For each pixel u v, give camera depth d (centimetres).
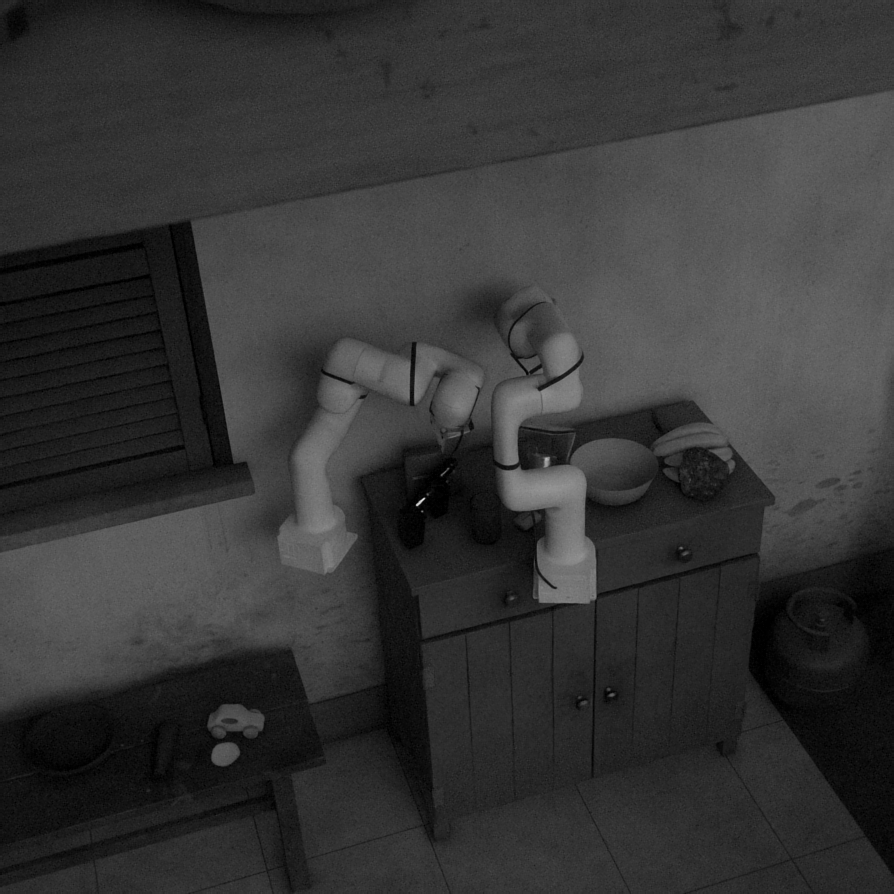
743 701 341.9
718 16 80.4
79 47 70.2
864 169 315.8
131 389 292.2
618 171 295.9
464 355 310.3
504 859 332.8
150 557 314.6
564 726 326.3
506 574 292.7
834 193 317.0
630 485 308.6
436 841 338.1
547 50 78.3
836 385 351.1
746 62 82.7
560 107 80.5
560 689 318.5
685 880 325.3
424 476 304.9
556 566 277.0
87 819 292.7
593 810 343.3
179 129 74.2
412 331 302.4
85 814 293.8
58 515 295.6
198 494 299.8
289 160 77.2
